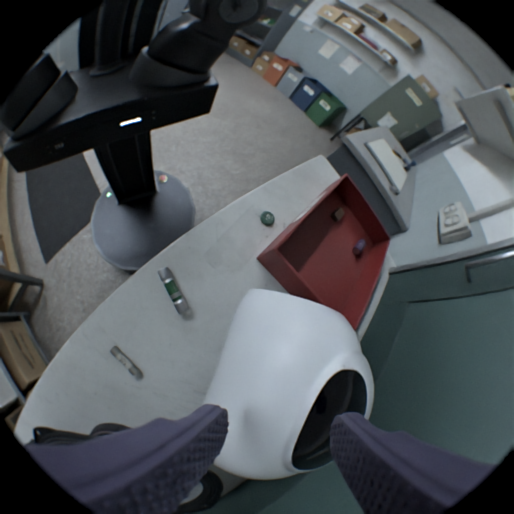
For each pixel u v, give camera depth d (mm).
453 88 679
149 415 134
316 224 298
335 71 1557
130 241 720
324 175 349
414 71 893
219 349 195
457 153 566
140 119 195
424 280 281
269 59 1658
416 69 851
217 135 1348
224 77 1587
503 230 167
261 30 1378
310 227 290
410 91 995
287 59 1699
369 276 298
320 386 93
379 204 540
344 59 1330
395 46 752
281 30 1220
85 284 733
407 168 682
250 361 111
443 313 199
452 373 121
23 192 448
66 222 698
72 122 106
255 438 80
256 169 1451
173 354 170
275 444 77
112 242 675
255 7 81
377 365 226
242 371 110
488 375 72
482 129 277
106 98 130
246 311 142
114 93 137
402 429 114
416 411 122
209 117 1351
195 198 1165
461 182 405
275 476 71
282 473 71
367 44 862
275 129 1696
